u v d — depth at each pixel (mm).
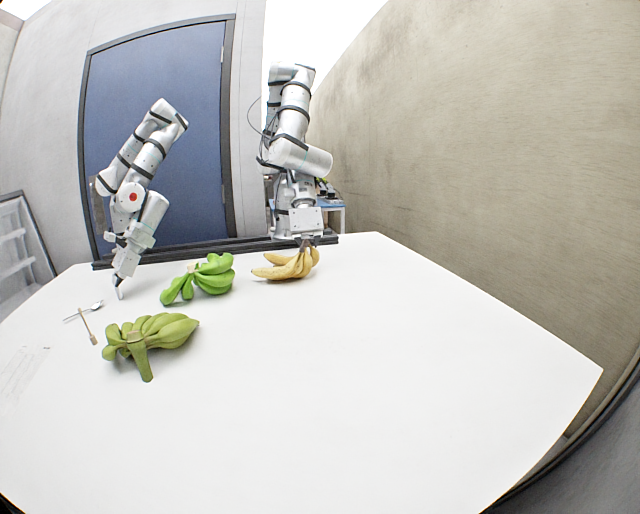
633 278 429
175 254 957
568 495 87
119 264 586
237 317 589
